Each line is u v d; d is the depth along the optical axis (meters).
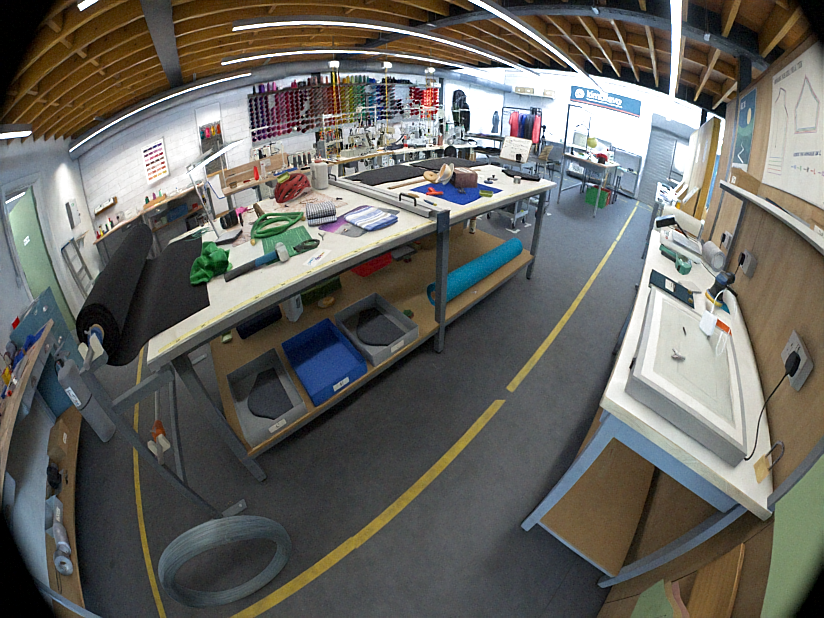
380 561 0.911
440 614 0.740
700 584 0.245
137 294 0.851
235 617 0.579
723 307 0.722
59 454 0.501
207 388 1.527
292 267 0.929
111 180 2.193
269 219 1.306
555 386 1.627
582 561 0.833
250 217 1.424
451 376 1.717
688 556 0.385
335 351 1.525
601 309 2.249
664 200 2.869
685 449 0.354
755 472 0.237
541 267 2.812
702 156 2.222
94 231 2.182
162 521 0.783
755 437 0.300
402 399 1.582
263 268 0.931
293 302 1.657
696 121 3.982
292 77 3.899
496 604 0.756
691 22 0.795
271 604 0.682
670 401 0.399
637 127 5.449
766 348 0.432
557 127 7.333
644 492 0.854
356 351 1.438
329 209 1.216
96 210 2.060
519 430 1.408
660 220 1.694
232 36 1.910
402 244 1.247
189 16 0.981
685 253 1.057
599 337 1.964
